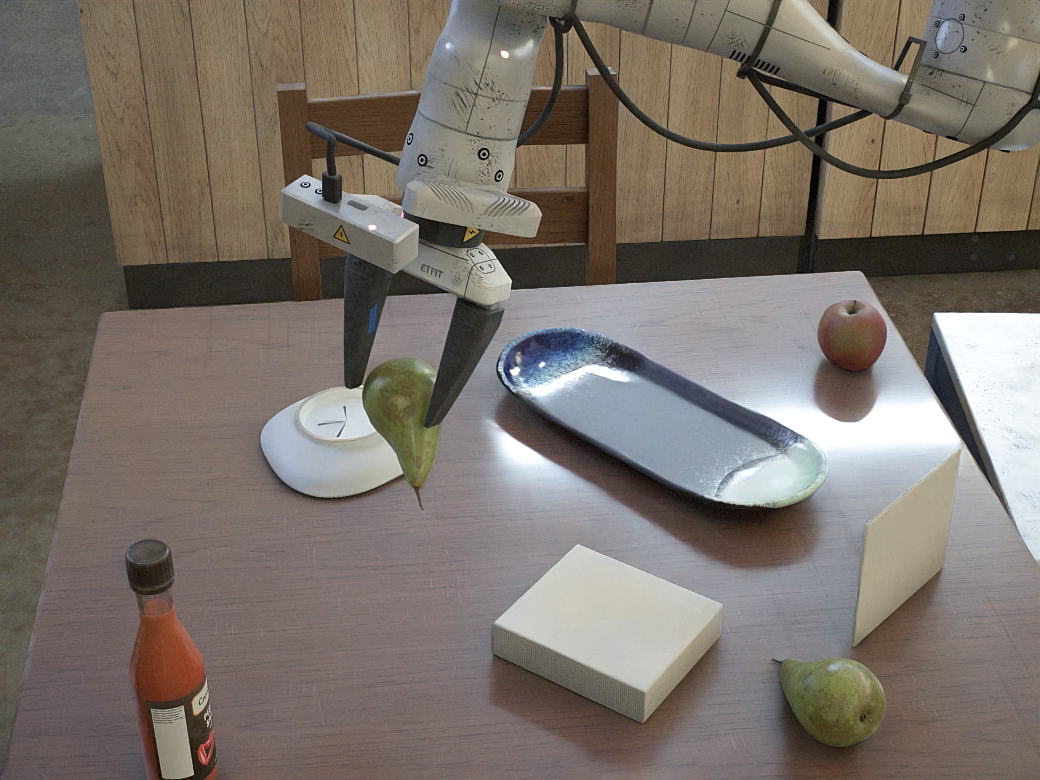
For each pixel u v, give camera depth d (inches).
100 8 109.68
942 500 47.08
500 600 47.83
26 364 115.25
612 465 53.60
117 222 118.20
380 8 111.48
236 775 41.98
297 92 71.18
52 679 45.01
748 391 57.39
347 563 49.30
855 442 54.71
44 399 111.41
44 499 101.72
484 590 48.22
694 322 61.46
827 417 55.99
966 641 46.29
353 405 55.12
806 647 46.08
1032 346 62.00
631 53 114.92
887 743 42.91
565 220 75.78
